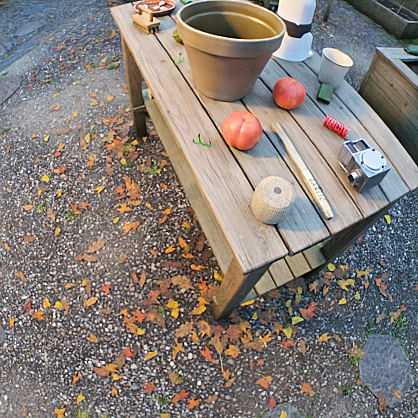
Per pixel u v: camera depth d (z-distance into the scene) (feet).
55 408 3.240
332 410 3.420
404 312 4.157
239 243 1.818
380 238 4.899
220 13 2.221
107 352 3.809
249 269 1.742
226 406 3.499
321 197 1.962
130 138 5.684
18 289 4.125
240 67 1.992
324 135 2.311
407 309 4.213
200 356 3.866
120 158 5.451
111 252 4.561
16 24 8.764
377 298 4.332
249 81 2.209
